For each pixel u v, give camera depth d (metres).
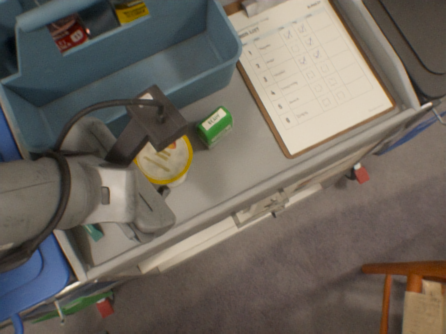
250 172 0.751
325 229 1.627
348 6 0.798
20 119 0.669
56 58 0.672
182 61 0.796
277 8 0.820
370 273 1.517
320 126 0.765
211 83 0.724
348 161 0.980
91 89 0.784
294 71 0.789
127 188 0.484
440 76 0.751
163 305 1.567
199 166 0.754
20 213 0.402
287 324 1.549
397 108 0.777
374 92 0.779
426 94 0.744
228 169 0.752
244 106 0.779
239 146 0.762
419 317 1.128
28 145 0.642
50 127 0.768
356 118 0.768
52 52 0.654
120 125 0.701
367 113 0.770
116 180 0.484
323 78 0.786
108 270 0.702
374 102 0.775
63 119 0.771
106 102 0.446
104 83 0.787
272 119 0.768
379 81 0.785
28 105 0.735
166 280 1.587
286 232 1.625
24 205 0.406
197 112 0.777
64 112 0.774
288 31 0.808
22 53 0.624
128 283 1.585
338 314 1.556
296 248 1.611
